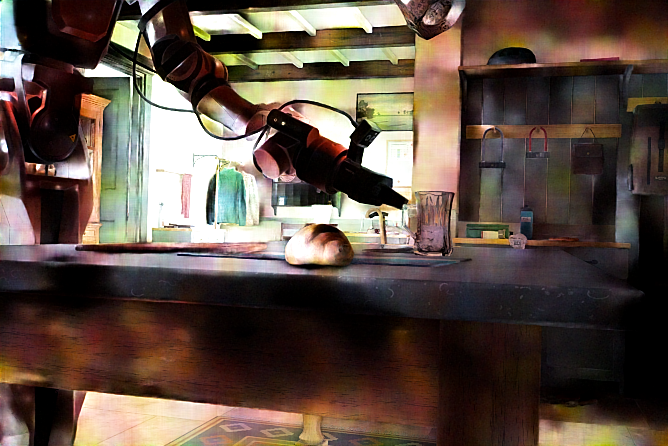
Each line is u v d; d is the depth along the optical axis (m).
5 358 0.773
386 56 8.025
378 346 0.660
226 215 8.526
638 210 4.108
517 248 2.055
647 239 4.092
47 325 0.759
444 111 4.325
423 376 0.648
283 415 3.137
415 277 0.577
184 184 7.990
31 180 1.205
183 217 7.915
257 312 0.694
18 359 0.768
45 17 1.180
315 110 8.725
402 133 8.422
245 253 0.946
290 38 7.116
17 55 1.233
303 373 0.679
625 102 4.105
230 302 0.594
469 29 4.412
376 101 8.504
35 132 1.224
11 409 1.193
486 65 4.109
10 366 0.771
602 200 4.163
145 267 0.618
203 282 0.601
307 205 8.571
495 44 4.367
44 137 1.241
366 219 8.509
